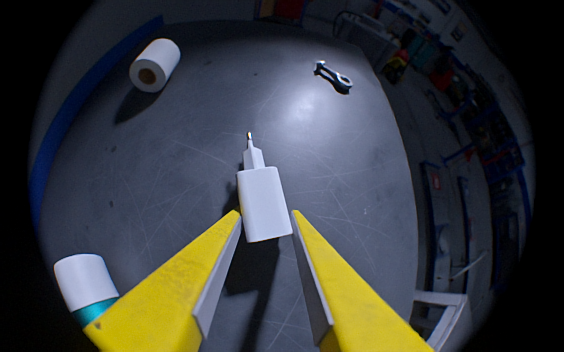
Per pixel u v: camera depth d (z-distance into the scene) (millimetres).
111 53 155
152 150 136
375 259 133
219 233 67
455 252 1108
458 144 2074
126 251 94
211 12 488
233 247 73
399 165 186
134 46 211
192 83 179
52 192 71
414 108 1959
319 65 218
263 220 90
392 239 144
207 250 52
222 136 155
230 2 599
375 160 179
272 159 155
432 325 253
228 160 147
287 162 157
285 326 98
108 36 125
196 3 354
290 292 111
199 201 128
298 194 146
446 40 1985
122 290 76
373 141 191
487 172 2058
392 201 162
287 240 129
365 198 157
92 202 97
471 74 2269
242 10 826
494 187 1780
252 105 177
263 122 170
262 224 89
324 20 2884
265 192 97
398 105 1832
